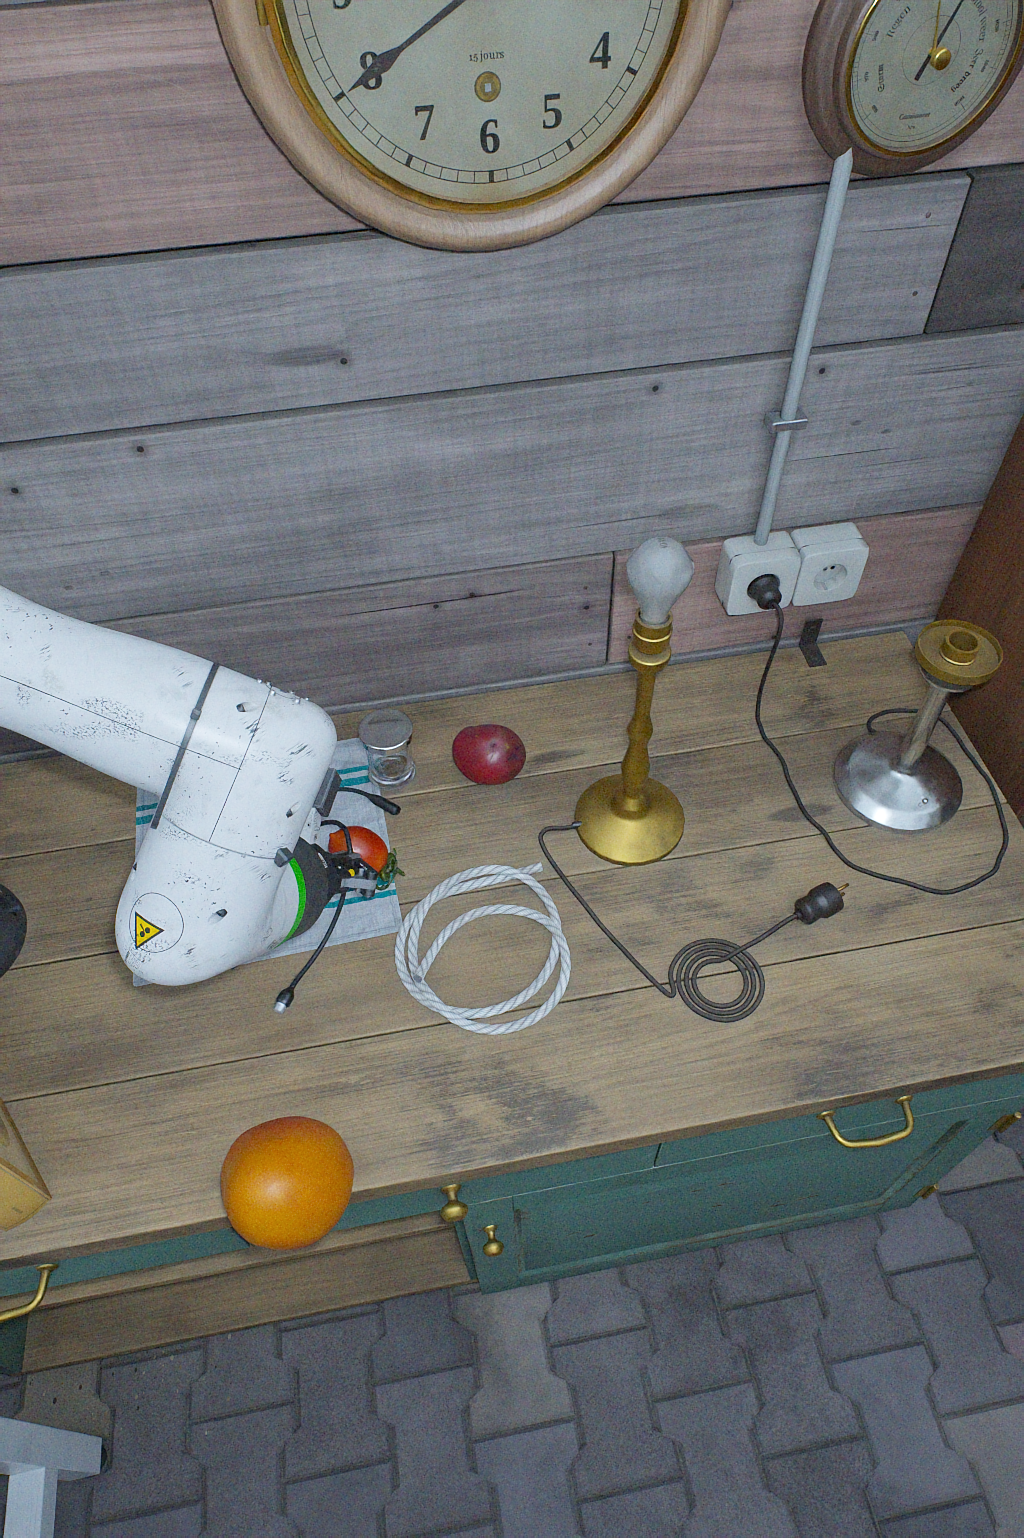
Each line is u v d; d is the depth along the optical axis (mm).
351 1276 1508
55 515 981
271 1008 1024
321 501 1024
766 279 922
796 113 815
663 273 900
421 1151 931
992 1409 1482
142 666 665
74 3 682
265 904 730
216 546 1044
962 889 1090
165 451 948
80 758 677
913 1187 1454
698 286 915
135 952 697
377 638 1187
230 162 769
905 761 1135
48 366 865
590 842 1131
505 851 1138
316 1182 802
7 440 911
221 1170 924
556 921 1068
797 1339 1542
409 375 932
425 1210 1076
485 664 1256
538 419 994
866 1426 1473
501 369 945
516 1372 1523
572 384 973
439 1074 977
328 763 725
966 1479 1431
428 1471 1448
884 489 1150
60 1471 1339
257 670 1193
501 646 1236
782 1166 1216
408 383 939
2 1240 890
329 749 717
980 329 1021
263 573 1082
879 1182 1390
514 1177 1039
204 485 984
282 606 1122
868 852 1127
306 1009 1022
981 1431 1465
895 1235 1632
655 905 1090
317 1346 1550
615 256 879
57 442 929
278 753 685
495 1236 1226
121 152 750
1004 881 1100
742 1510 1413
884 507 1172
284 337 883
